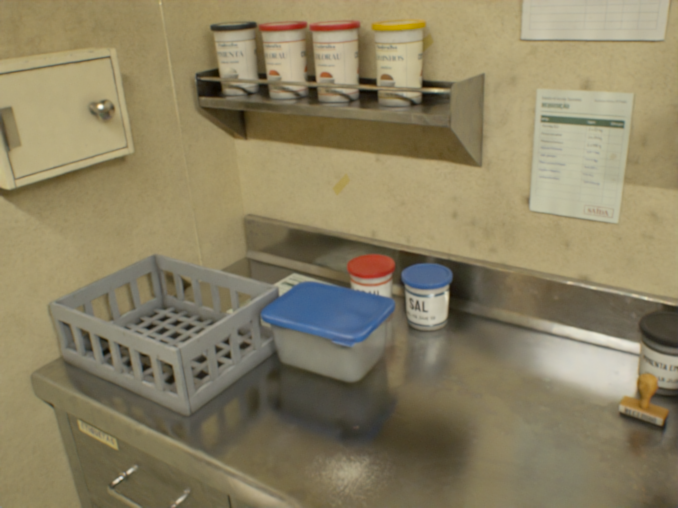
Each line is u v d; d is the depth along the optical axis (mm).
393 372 1080
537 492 818
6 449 1148
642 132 993
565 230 1119
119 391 1073
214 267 1506
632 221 1049
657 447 881
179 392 988
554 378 1039
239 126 1435
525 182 1129
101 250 1239
